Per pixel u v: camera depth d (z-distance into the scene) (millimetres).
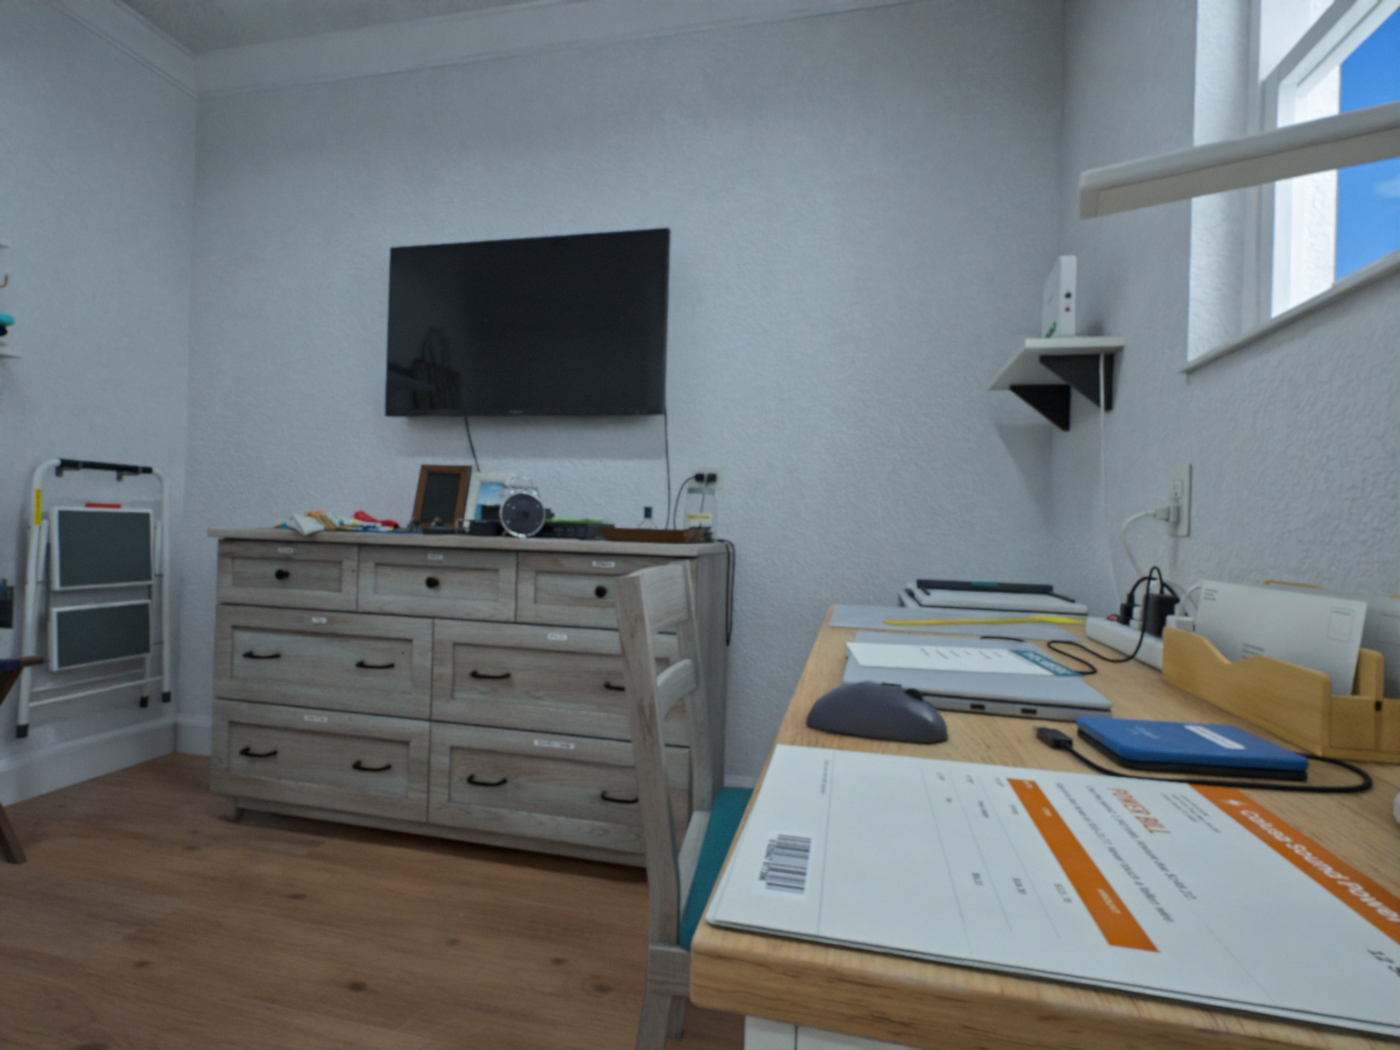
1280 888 292
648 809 807
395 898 1599
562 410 2100
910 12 1984
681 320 2129
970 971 235
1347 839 351
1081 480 1628
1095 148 1598
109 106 2264
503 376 2145
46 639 2132
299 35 2342
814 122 2043
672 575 1137
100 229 2248
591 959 1397
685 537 1659
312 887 1636
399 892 1625
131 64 2327
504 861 1789
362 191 2391
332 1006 1240
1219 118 1102
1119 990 227
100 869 1688
